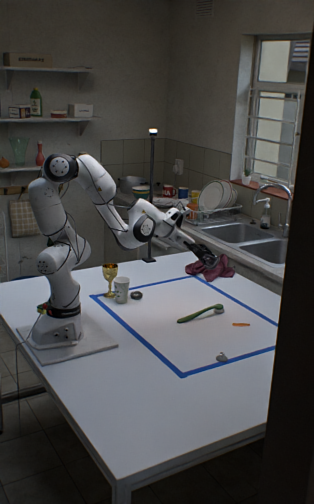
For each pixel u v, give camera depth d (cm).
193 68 413.4
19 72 385.1
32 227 414.4
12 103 389.0
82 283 269.7
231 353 208.6
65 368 194.2
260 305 252.1
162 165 467.4
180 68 428.5
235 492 253.0
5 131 392.2
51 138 411.2
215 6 380.7
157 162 464.0
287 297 106.0
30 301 247.3
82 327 221.3
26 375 341.0
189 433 162.1
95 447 154.7
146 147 454.2
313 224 97.5
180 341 216.3
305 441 107.0
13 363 354.0
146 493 250.5
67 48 397.4
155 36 430.1
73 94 409.9
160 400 177.6
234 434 162.6
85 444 164.0
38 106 388.5
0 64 377.1
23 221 409.8
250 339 220.0
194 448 155.8
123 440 158.0
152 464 149.0
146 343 213.7
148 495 249.3
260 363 202.3
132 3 412.5
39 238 430.2
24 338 210.8
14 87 386.4
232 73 374.4
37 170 413.0
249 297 260.5
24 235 423.0
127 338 217.1
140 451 153.8
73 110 396.3
